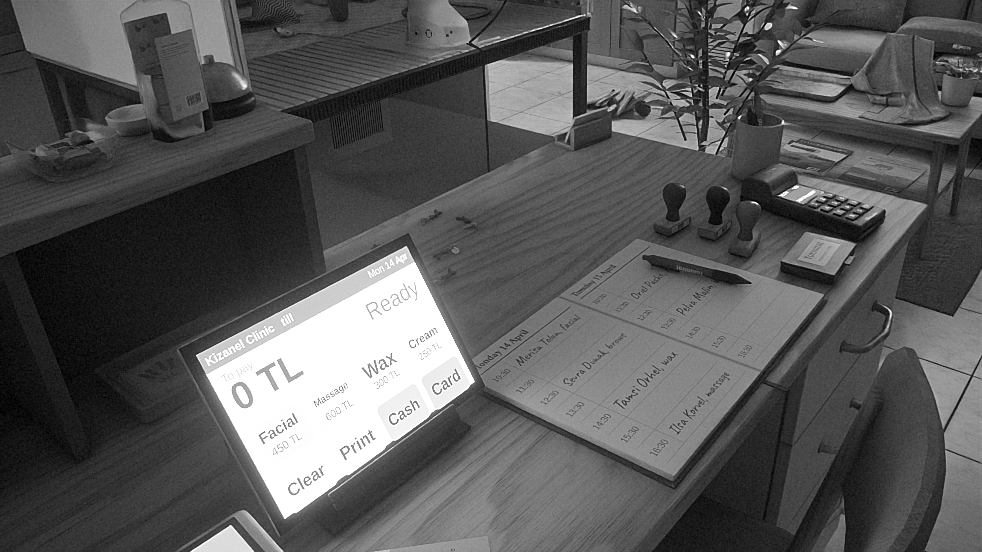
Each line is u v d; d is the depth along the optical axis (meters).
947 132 2.311
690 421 0.738
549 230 1.123
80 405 0.811
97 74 2.241
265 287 0.988
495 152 2.844
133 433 0.770
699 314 0.897
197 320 0.909
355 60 2.202
